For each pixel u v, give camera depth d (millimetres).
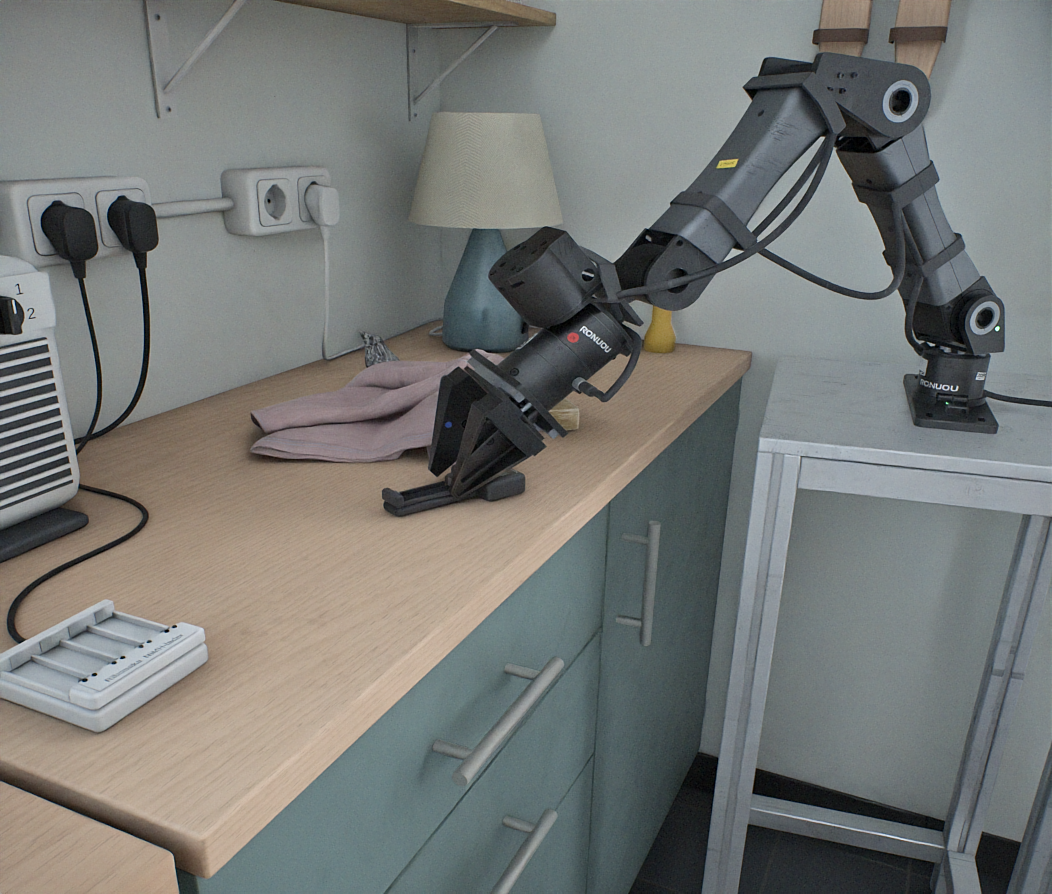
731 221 781
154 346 1010
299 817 513
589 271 786
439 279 1524
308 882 534
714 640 1555
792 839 1559
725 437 1344
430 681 628
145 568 676
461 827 724
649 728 1251
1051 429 928
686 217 785
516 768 812
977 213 1177
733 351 1351
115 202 880
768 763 1594
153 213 892
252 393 1110
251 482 839
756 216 1291
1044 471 827
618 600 1002
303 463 887
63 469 721
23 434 687
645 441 962
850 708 1493
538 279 738
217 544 716
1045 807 949
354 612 620
